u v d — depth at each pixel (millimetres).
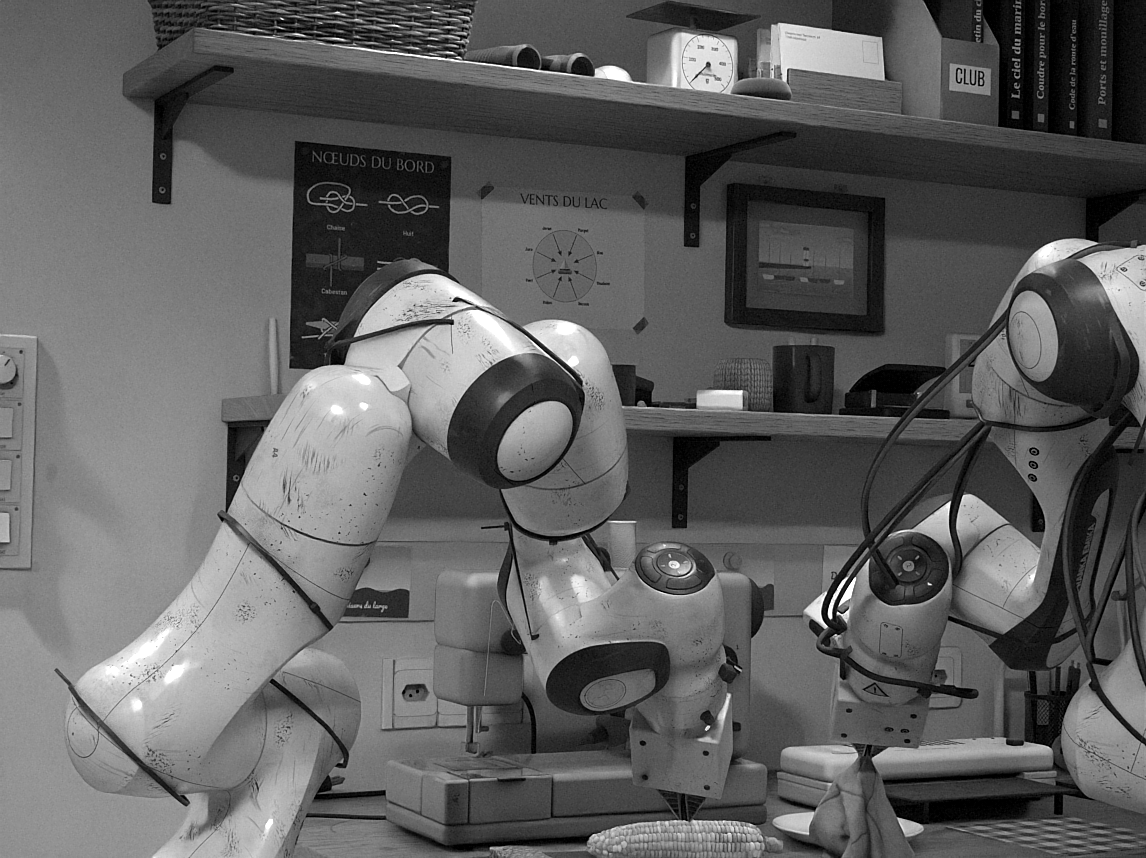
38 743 2352
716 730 1910
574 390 1490
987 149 2647
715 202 2777
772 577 2802
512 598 1860
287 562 1470
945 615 1796
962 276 2966
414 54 2304
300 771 1568
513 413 1445
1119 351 1456
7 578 2338
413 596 2560
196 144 2447
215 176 2457
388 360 1501
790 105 2489
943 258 2951
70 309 2375
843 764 2433
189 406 2438
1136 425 2879
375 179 2550
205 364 2448
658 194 2736
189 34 2162
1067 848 2223
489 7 2626
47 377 2362
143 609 2410
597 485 1623
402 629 2559
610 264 2701
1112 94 2886
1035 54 2737
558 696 1794
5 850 2333
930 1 2761
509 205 2635
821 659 2845
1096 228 2895
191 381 2440
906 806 2500
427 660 2565
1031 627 1780
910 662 1835
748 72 2670
